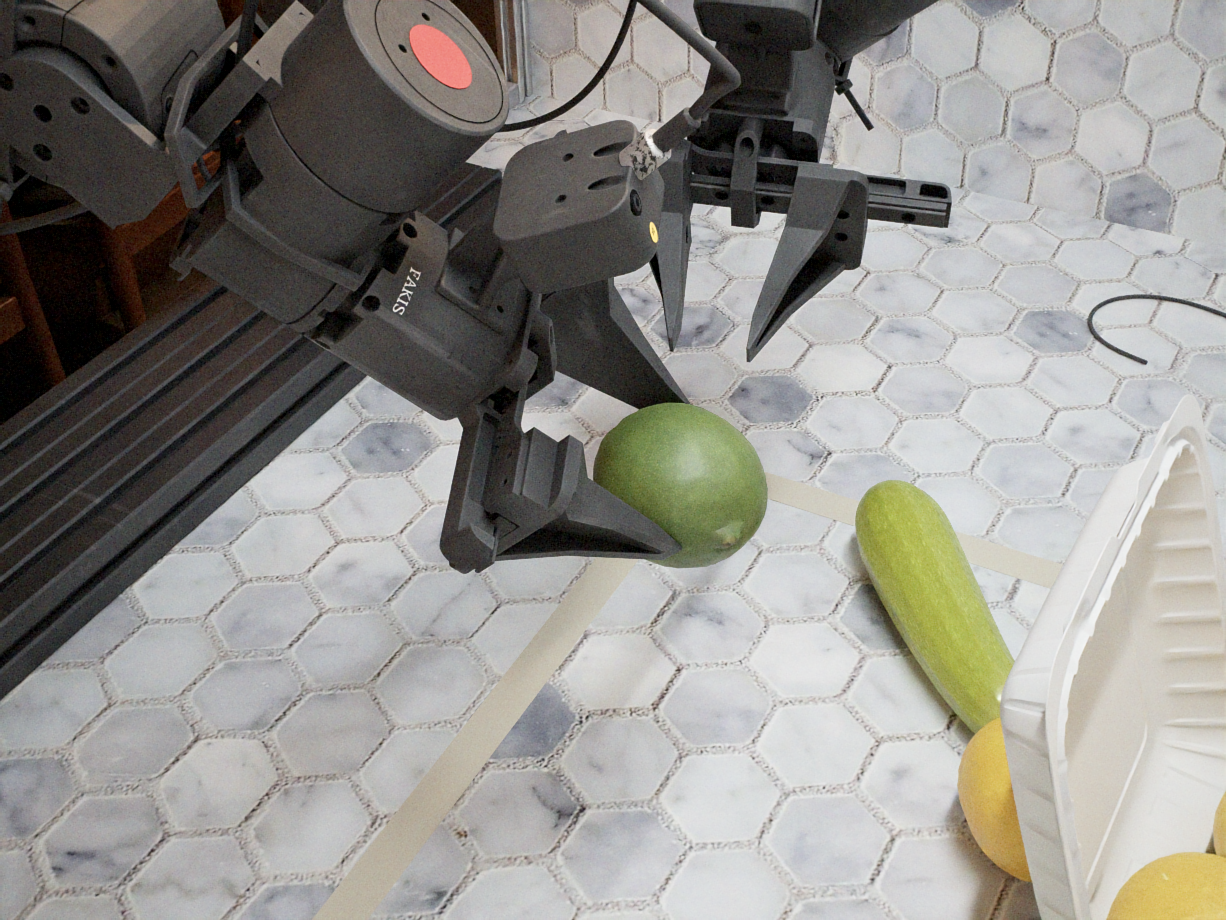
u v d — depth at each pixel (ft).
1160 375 3.199
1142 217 3.636
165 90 1.602
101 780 2.425
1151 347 3.277
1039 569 2.753
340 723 2.505
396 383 1.789
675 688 2.550
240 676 2.590
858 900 2.226
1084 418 3.092
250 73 1.546
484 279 1.756
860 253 2.256
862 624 2.656
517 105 4.220
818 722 2.487
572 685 2.559
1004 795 2.138
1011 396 3.153
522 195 1.660
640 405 2.080
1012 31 3.538
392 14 1.554
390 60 1.511
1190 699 2.196
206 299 3.261
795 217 2.150
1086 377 3.198
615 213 1.586
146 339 3.137
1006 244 3.610
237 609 2.715
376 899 2.243
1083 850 1.980
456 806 2.370
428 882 2.264
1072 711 1.924
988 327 3.347
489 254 1.735
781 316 2.184
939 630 2.475
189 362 3.069
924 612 2.507
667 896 2.237
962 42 3.607
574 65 4.153
